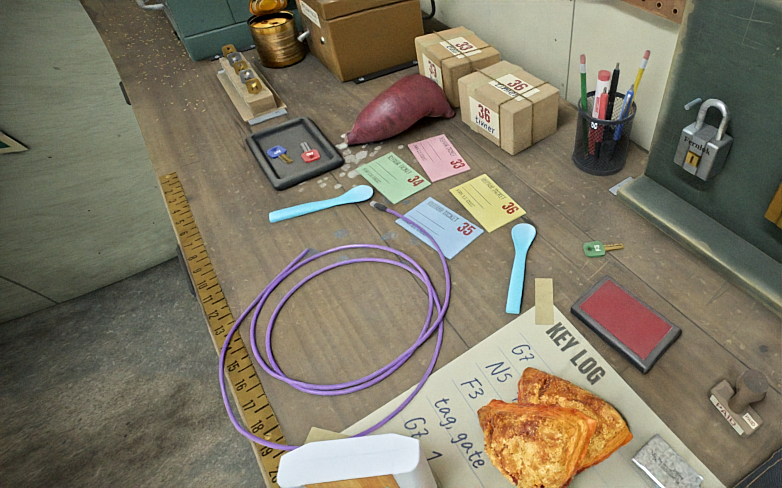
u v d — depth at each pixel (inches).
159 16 42.44
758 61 18.54
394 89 27.60
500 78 28.89
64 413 51.57
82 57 49.39
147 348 56.25
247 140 27.84
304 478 11.58
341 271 21.56
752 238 22.41
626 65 27.88
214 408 51.21
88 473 47.61
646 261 22.49
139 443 48.84
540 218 24.41
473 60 30.67
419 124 30.45
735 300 20.99
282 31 33.94
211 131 29.30
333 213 24.28
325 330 19.31
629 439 16.40
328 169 26.51
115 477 47.07
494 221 24.04
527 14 33.01
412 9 34.25
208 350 56.32
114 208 58.30
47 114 50.45
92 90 51.07
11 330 58.83
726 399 17.16
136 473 47.07
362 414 16.86
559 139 29.69
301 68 35.48
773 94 18.63
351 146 28.51
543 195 25.74
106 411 51.27
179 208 24.14
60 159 52.86
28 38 47.33
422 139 29.25
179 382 53.25
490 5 35.99
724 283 21.67
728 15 18.69
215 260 21.77
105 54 50.12
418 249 22.64
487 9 36.52
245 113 30.44
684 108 22.28
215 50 36.42
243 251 22.24
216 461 47.36
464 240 23.02
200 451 48.03
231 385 17.40
